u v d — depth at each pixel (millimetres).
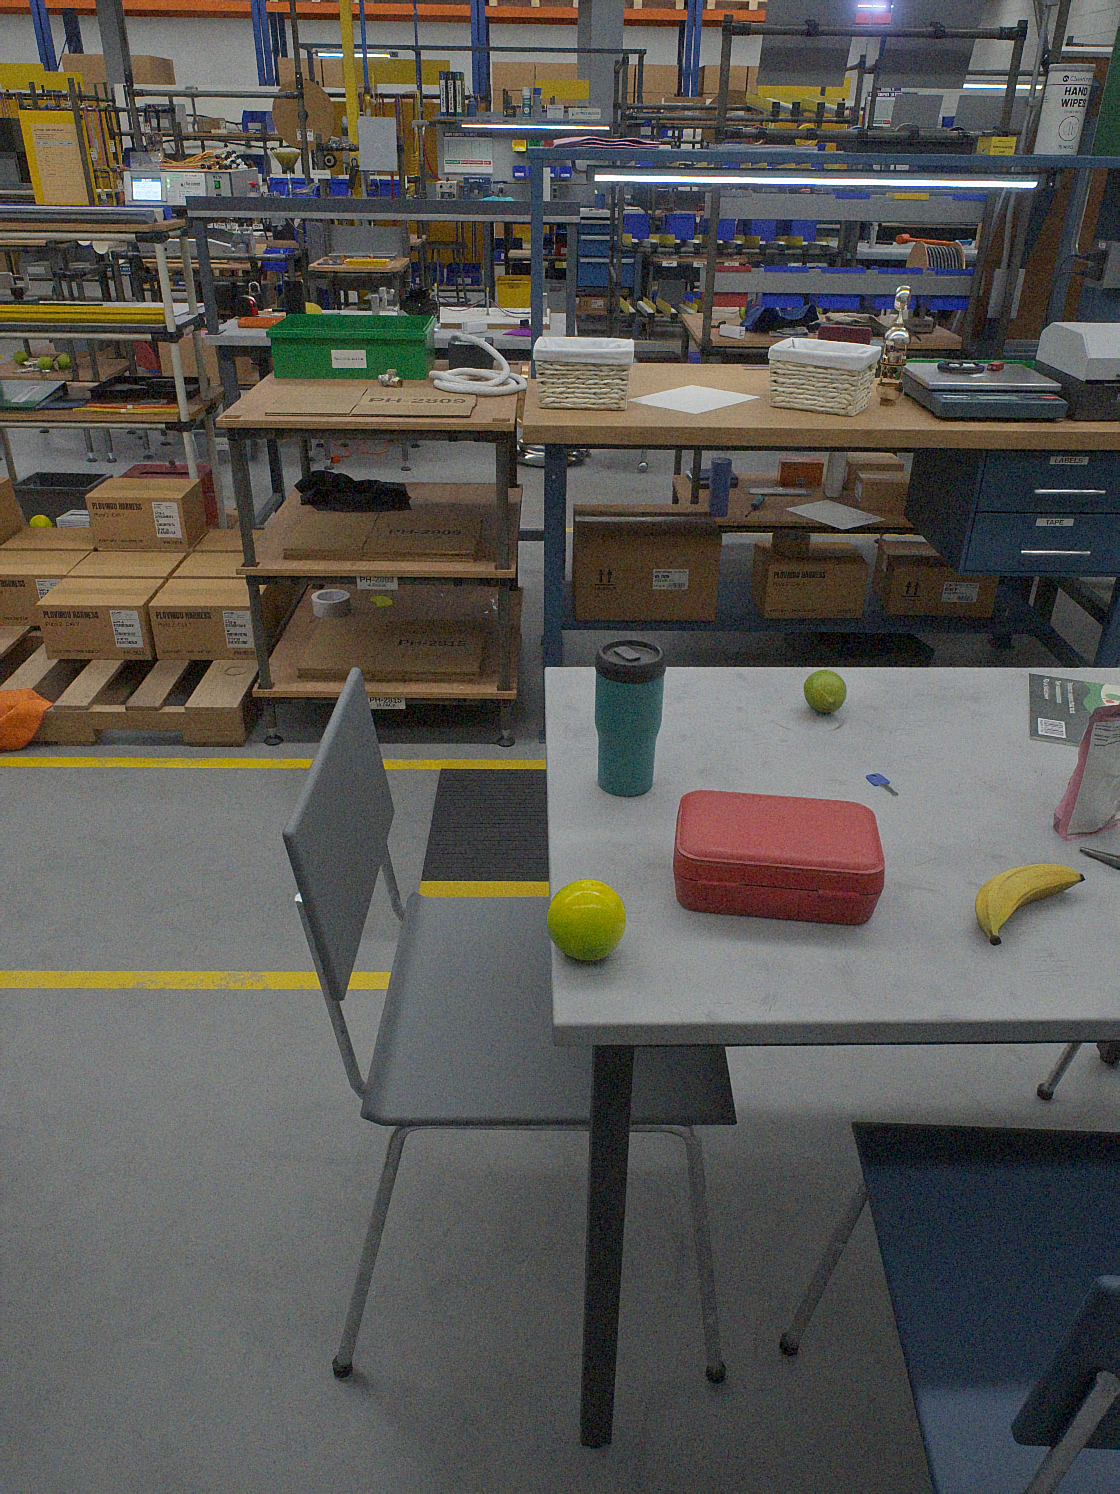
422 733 3032
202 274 3503
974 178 2813
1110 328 2686
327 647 3052
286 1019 2051
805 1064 1971
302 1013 2066
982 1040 1016
